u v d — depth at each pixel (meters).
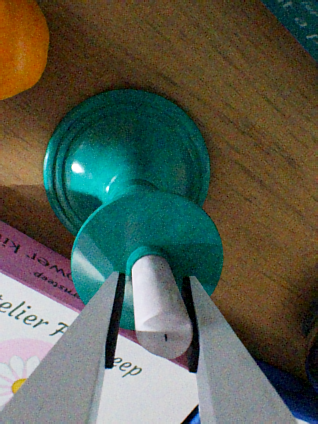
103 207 0.108
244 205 0.248
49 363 0.074
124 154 0.195
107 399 0.220
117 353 0.210
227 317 0.276
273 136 0.235
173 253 0.116
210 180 0.238
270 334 0.287
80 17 0.197
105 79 0.209
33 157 0.217
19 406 0.064
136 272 0.105
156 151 0.206
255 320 0.280
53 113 0.210
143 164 0.187
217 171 0.237
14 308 0.191
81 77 0.206
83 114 0.205
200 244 0.117
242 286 0.269
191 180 0.227
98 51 0.204
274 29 0.214
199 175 0.226
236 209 0.248
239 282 0.267
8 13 0.151
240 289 0.269
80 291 0.116
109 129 0.206
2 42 0.152
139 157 0.193
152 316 0.082
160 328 0.084
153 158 0.201
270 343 0.290
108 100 0.204
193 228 0.115
